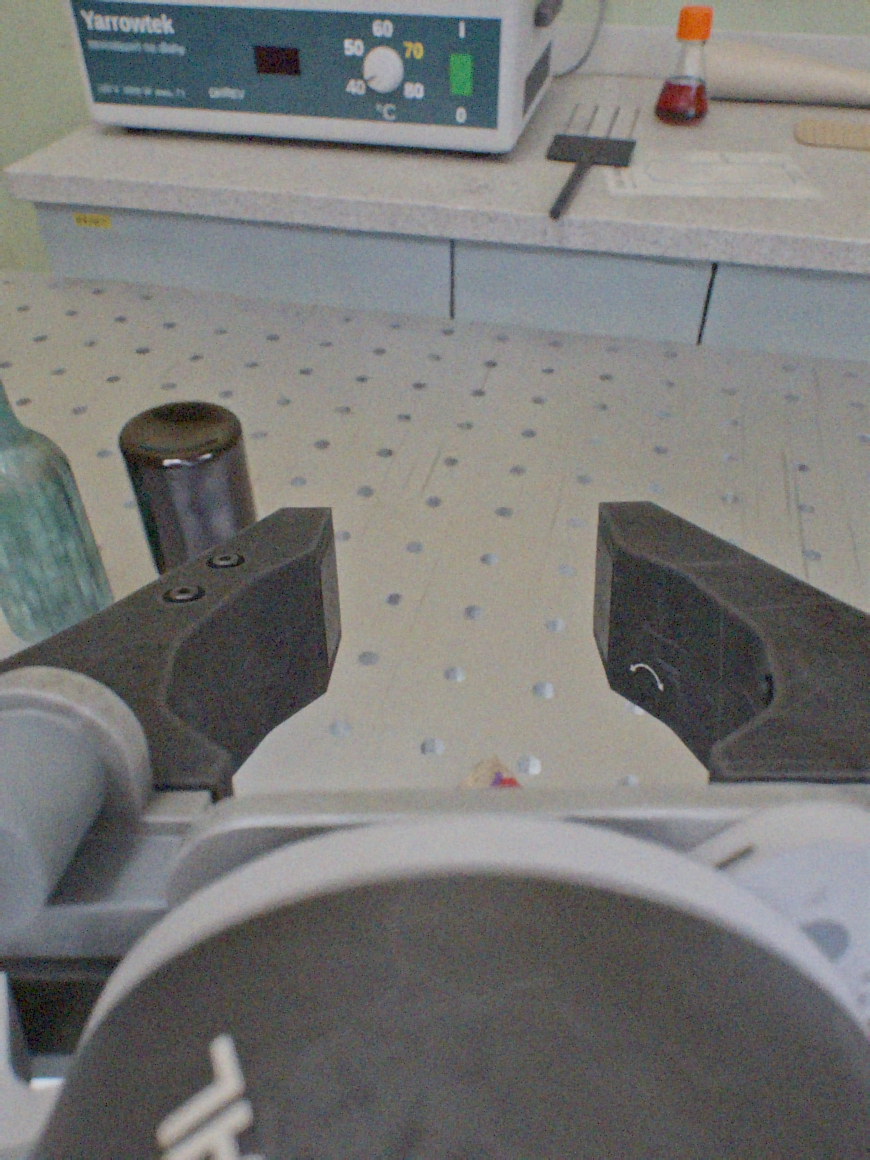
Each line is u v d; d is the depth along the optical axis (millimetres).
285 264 957
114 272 1010
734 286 869
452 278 939
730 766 81
